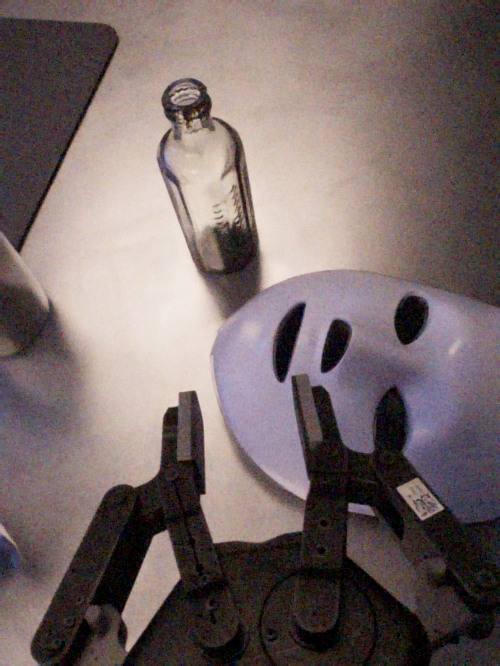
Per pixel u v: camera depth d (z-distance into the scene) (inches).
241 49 22.52
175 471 7.73
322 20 22.74
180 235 19.03
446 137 19.58
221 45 22.74
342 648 5.84
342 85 21.12
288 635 6.00
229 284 18.03
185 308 17.84
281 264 18.13
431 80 20.76
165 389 16.77
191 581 6.35
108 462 16.02
